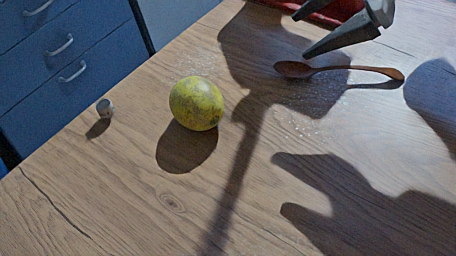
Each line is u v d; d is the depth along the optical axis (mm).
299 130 713
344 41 601
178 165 715
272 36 874
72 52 1919
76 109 2041
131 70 2176
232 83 811
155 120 789
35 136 1943
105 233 660
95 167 747
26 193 740
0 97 1765
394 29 820
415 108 694
